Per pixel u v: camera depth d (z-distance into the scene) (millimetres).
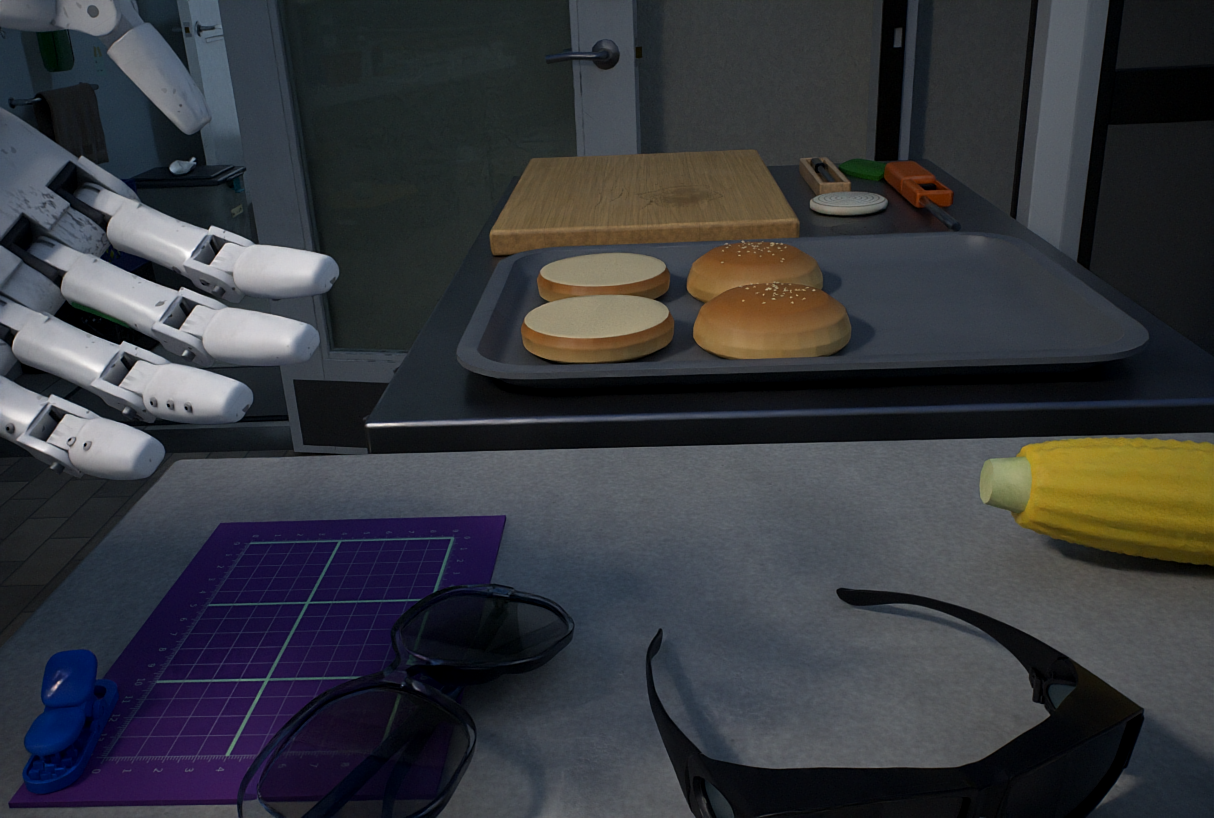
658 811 323
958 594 424
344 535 486
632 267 807
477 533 482
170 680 392
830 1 2386
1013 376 635
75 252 291
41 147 292
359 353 2635
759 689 375
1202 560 418
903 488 509
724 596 430
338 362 2652
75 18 277
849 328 682
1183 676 371
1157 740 342
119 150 4187
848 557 453
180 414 263
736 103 2474
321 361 2660
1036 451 423
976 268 839
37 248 291
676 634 407
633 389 643
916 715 359
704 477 529
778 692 373
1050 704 338
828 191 1108
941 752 342
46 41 3570
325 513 512
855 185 1173
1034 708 359
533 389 651
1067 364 621
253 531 494
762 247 795
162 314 282
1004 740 346
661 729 328
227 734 362
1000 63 2422
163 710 376
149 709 377
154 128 4489
